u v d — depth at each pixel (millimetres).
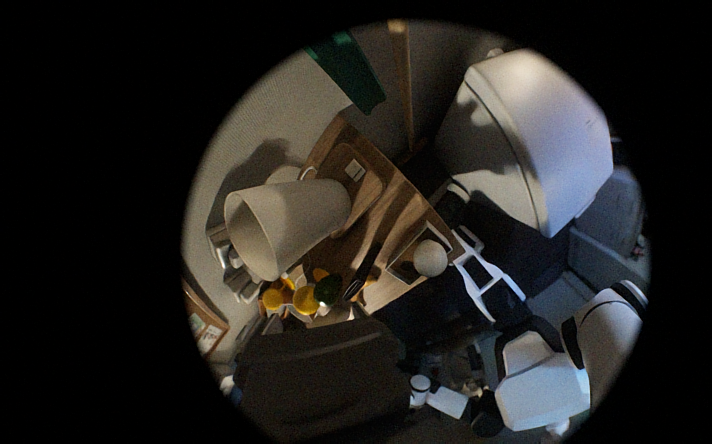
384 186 204
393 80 129
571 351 74
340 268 325
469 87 142
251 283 168
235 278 130
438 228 269
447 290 1605
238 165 55
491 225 1133
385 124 286
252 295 163
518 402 141
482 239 1032
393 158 676
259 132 53
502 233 1176
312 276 345
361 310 118
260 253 98
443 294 1646
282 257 81
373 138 318
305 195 105
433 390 317
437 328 1869
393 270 289
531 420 90
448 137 425
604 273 631
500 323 353
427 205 242
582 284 1140
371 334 71
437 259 186
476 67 84
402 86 119
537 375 153
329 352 51
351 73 57
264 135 62
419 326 2123
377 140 348
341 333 66
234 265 91
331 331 66
